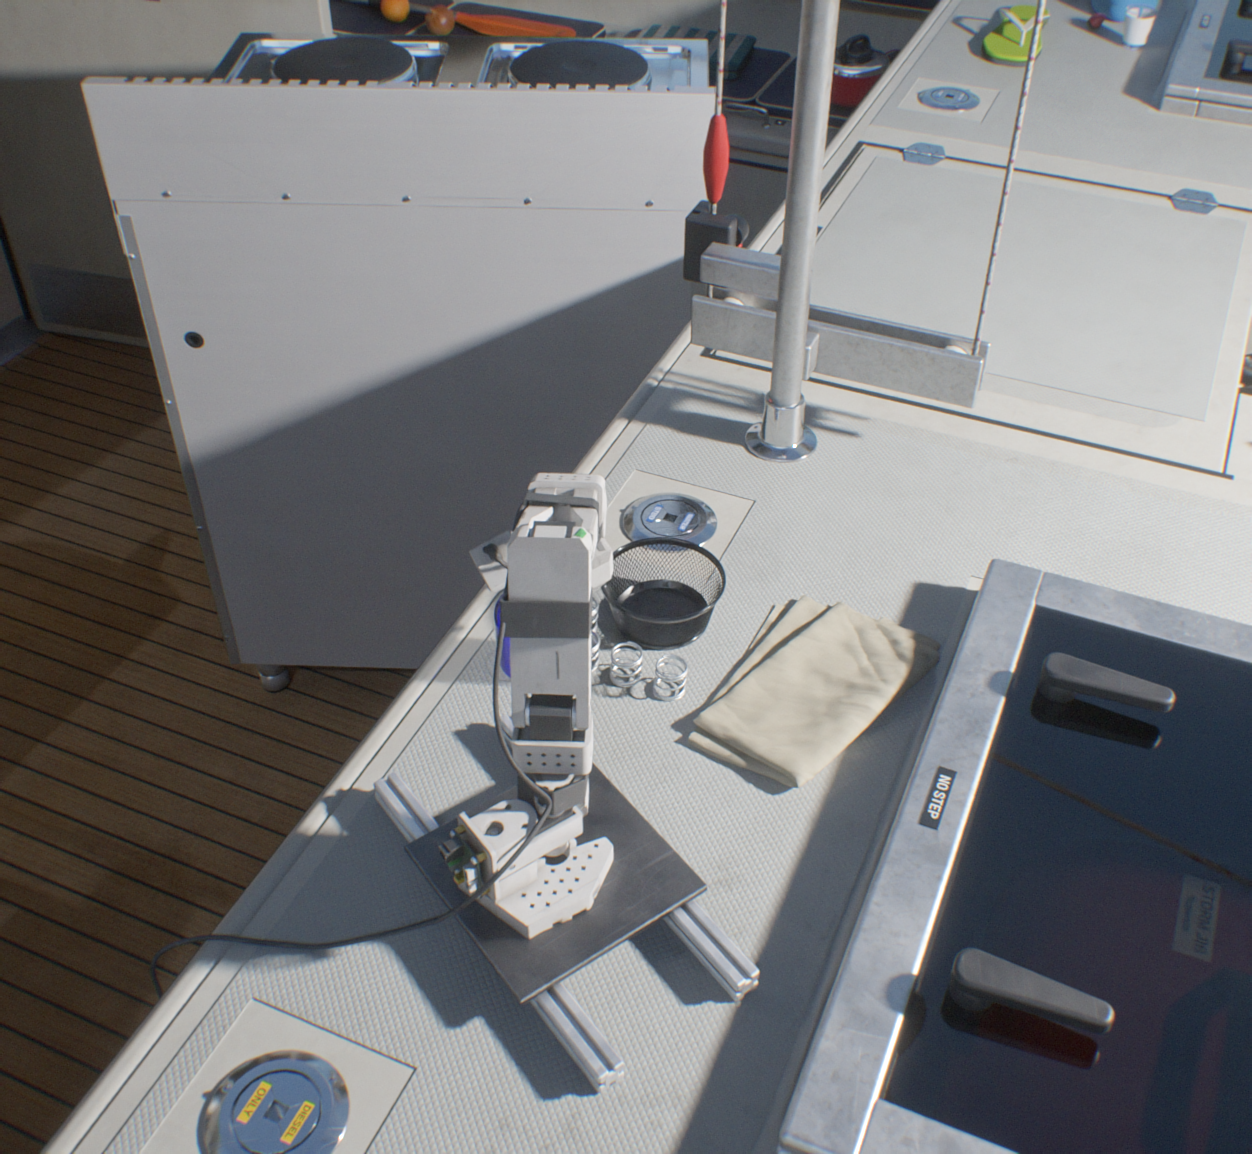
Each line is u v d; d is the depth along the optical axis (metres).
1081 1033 1.117
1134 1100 1.071
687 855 1.043
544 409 2.037
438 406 2.041
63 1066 1.939
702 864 1.037
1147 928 1.185
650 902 0.979
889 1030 0.886
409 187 1.820
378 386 2.023
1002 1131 1.072
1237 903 1.201
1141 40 2.278
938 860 0.987
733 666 1.196
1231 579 1.282
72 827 2.259
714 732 1.124
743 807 1.078
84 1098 0.900
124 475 2.983
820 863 1.037
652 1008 0.945
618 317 1.933
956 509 1.361
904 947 0.933
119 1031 1.980
